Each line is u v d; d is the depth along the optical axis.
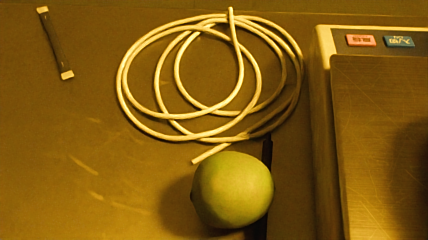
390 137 0.391
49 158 0.509
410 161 0.380
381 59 0.431
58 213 0.478
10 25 0.604
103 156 0.510
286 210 0.478
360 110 0.404
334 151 0.411
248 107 0.526
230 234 0.466
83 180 0.496
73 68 0.569
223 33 0.595
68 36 0.594
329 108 0.433
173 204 0.482
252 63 0.565
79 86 0.556
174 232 0.468
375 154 0.383
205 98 0.546
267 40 0.582
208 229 0.469
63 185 0.493
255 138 0.519
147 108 0.540
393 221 0.355
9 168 0.504
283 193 0.487
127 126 0.528
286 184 0.492
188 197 0.486
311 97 0.514
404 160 0.380
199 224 0.471
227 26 0.600
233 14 0.610
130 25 0.602
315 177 0.470
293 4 1.726
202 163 0.446
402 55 0.470
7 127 0.529
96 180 0.496
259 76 0.554
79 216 0.476
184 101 0.544
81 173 0.500
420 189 0.368
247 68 0.567
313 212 0.477
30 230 0.470
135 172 0.500
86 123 0.531
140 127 0.522
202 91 0.551
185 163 0.505
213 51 0.580
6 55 0.580
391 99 0.410
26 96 0.549
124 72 0.558
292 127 0.526
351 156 0.383
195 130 0.525
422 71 0.424
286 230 0.468
